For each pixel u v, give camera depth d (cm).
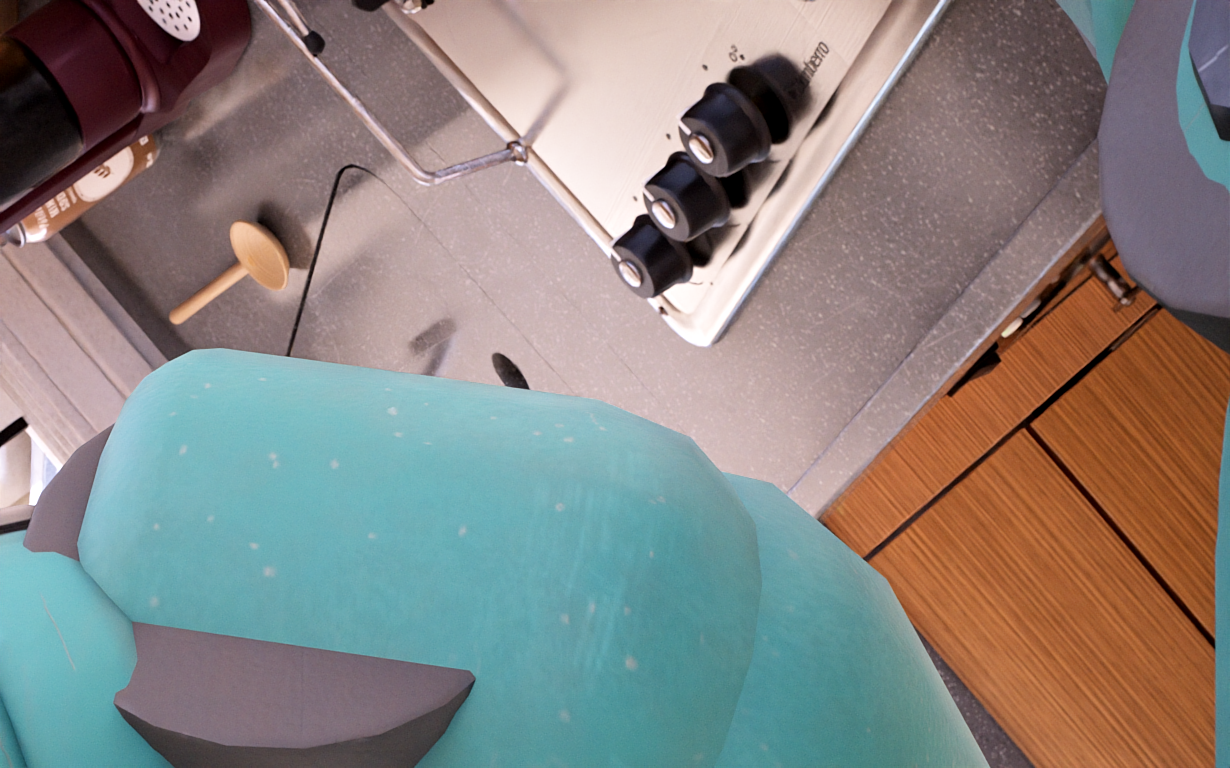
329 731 9.8
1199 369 134.6
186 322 182.6
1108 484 131.9
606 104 112.6
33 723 9.7
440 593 10.1
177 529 10.2
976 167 94.3
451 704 9.9
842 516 129.2
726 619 10.3
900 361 107.9
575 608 10.0
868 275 105.5
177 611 10.1
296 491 10.3
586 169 118.1
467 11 117.3
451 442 10.5
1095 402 133.1
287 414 10.6
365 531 10.2
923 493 130.2
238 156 154.0
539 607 10.0
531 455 10.5
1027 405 132.4
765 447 123.1
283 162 149.0
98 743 9.8
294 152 146.7
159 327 188.4
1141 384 133.8
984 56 89.4
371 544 10.1
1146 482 132.2
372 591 10.1
